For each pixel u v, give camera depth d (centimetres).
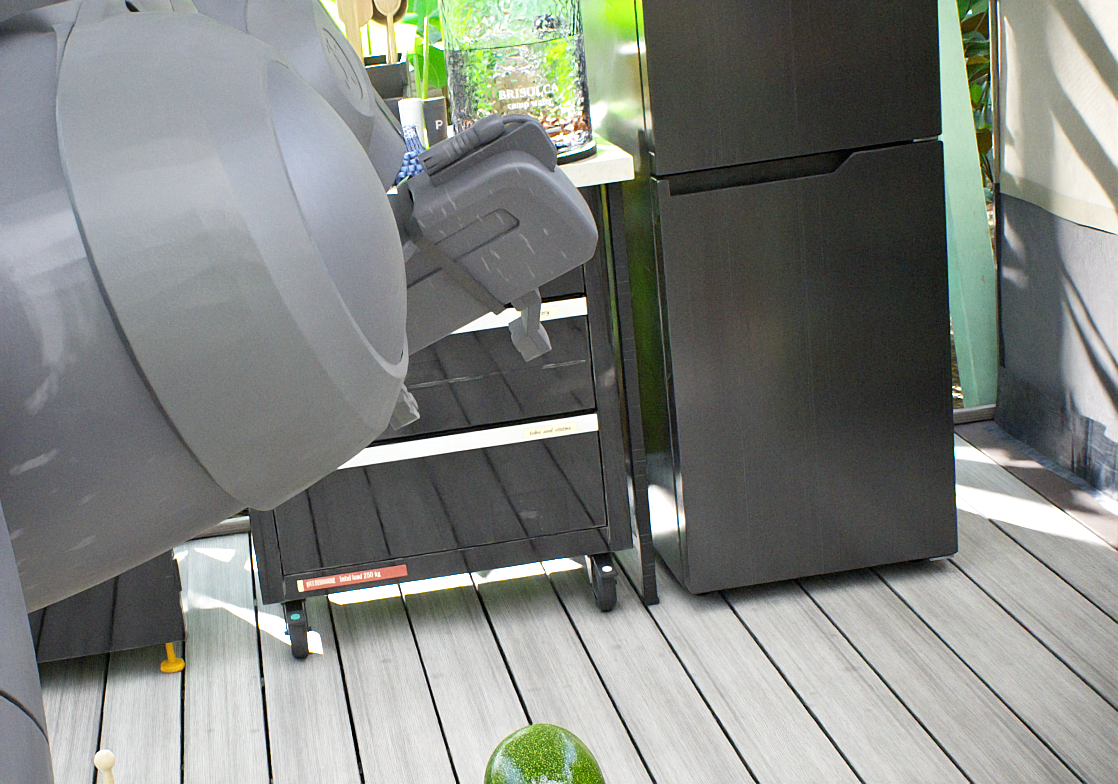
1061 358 390.8
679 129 319.2
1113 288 364.0
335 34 79.1
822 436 337.6
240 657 354.0
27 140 36.1
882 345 333.7
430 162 90.1
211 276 34.8
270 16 74.9
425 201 90.9
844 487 340.9
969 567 350.5
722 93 318.1
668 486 349.9
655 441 355.6
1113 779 271.0
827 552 344.3
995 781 274.7
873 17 316.7
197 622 373.5
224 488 37.2
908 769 281.3
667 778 288.1
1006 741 285.6
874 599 342.1
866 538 344.2
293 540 339.5
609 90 349.8
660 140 319.5
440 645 347.3
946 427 339.3
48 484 36.3
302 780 303.0
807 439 337.5
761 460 337.9
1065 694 297.7
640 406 341.3
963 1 510.5
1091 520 364.8
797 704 306.2
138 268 34.7
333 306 36.0
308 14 75.8
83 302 35.1
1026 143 394.0
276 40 74.1
